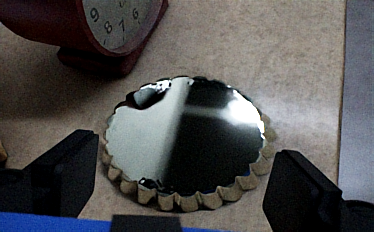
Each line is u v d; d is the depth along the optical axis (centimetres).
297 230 9.4
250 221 17.5
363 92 107.4
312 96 20.5
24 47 23.7
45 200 8.3
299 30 22.7
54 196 8.8
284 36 22.6
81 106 21.2
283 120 19.9
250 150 17.2
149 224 5.3
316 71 21.2
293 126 19.7
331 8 23.4
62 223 5.1
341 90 20.8
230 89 18.9
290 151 12.0
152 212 18.0
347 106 105.6
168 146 17.6
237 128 17.8
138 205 18.2
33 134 20.6
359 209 8.3
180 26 23.6
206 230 5.4
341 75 21.2
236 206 17.9
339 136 19.5
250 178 17.1
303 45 22.2
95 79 22.1
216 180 16.6
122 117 18.5
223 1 24.4
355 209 8.3
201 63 22.1
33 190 8.3
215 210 17.9
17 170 8.3
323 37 22.4
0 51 23.7
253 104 18.6
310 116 19.9
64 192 9.1
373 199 92.5
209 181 16.6
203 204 17.6
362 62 112.3
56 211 8.9
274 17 23.4
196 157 17.2
